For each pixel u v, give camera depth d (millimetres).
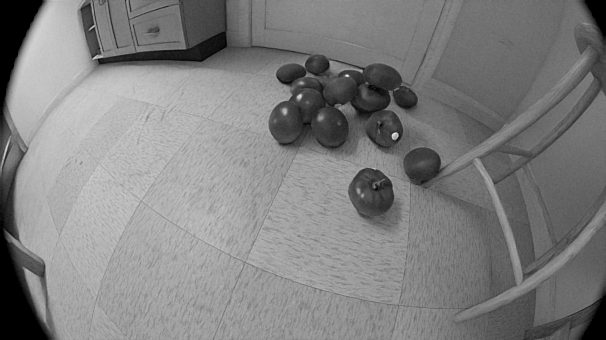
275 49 890
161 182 382
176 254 298
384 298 302
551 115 371
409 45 686
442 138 616
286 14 728
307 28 766
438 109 743
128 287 222
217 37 783
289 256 337
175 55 755
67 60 478
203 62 762
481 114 749
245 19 763
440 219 417
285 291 297
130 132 460
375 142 531
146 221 320
